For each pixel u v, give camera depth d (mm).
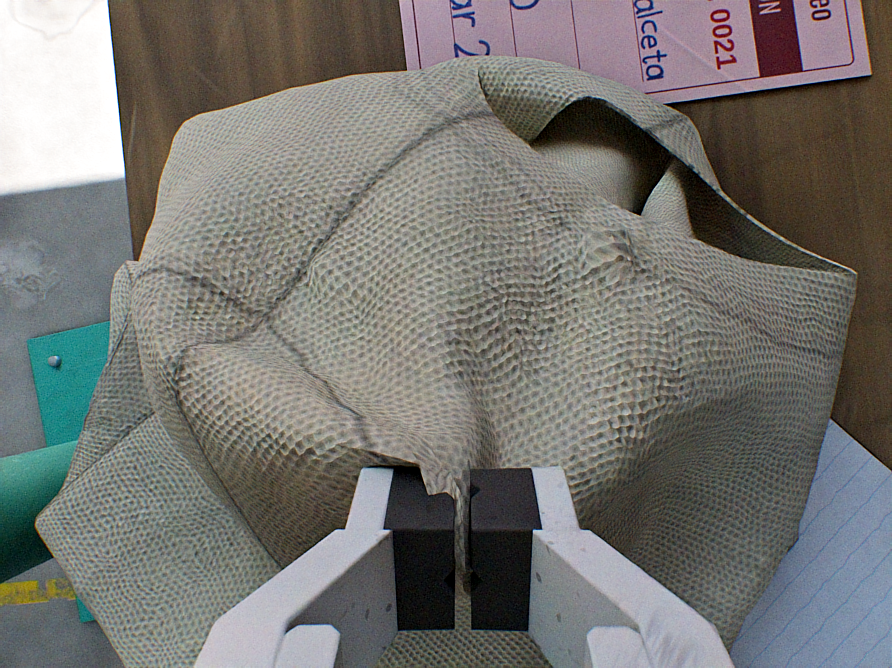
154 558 190
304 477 103
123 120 220
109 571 189
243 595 190
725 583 173
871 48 203
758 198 205
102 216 1142
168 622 189
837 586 199
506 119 195
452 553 84
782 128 205
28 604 1137
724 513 172
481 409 115
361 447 94
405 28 213
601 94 179
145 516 189
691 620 66
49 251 1148
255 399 107
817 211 203
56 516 191
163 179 170
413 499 88
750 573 173
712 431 140
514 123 196
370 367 122
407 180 135
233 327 133
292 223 138
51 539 193
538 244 133
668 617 66
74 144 1149
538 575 82
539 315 128
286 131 153
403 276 125
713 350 134
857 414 201
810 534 200
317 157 143
